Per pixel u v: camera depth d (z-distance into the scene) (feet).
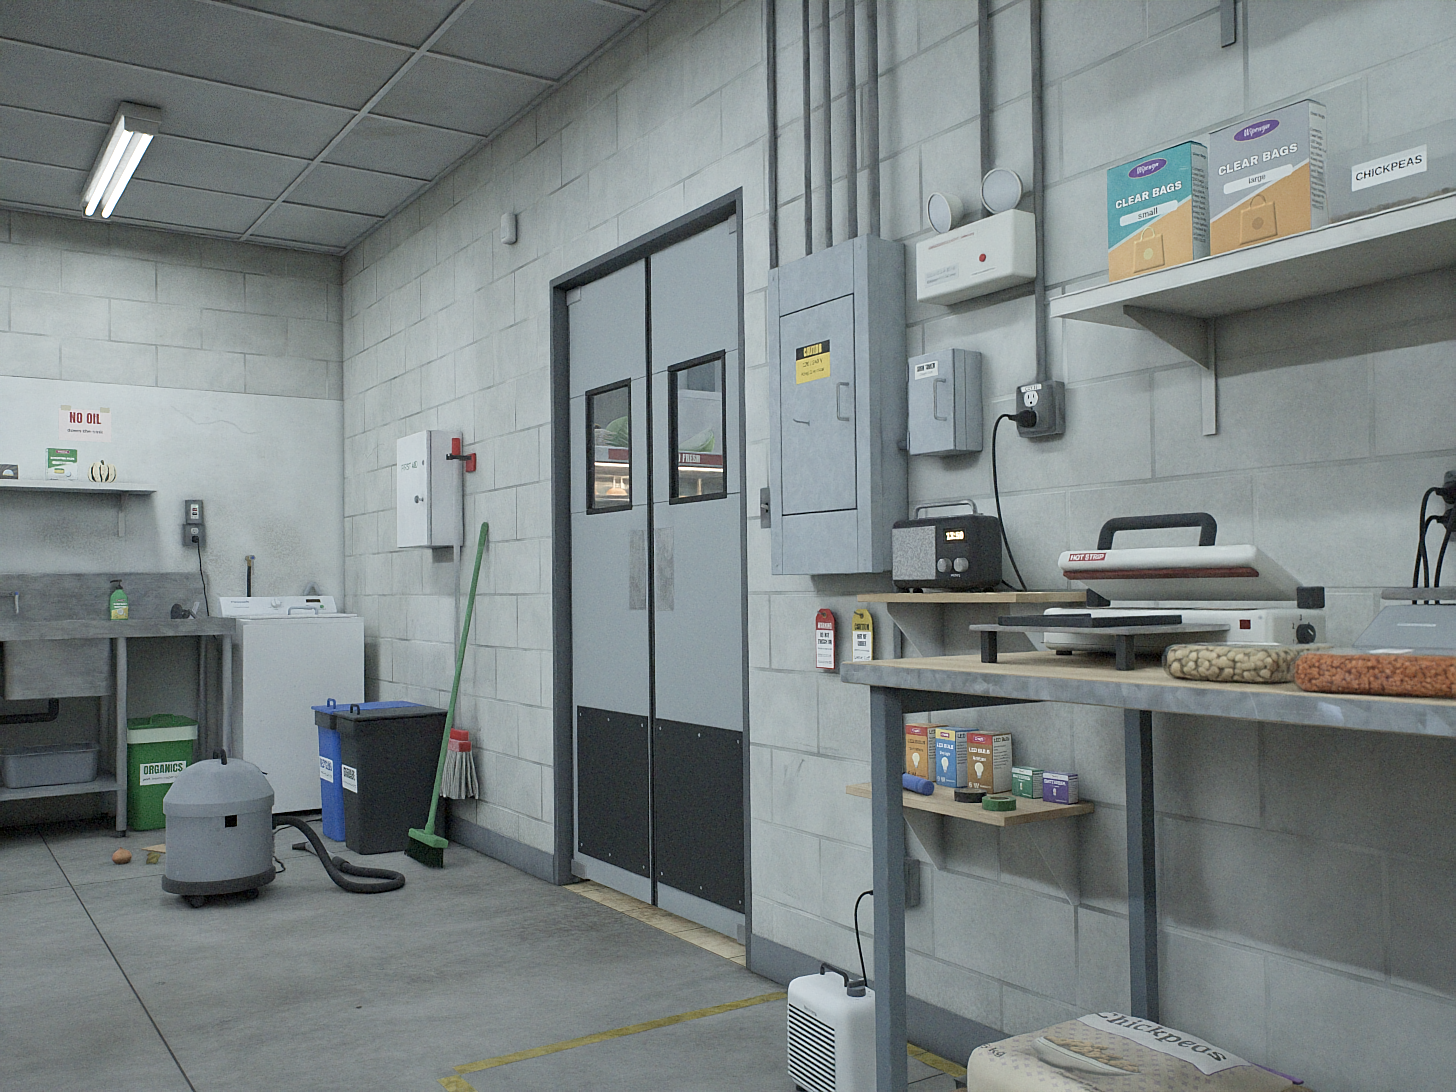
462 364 16.558
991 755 8.114
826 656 9.887
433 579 17.425
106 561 18.985
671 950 11.498
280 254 20.544
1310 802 6.575
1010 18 8.382
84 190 17.295
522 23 12.606
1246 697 4.382
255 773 13.732
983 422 8.568
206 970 11.091
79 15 12.347
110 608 18.755
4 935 12.346
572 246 13.849
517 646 15.038
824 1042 7.889
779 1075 8.532
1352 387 6.396
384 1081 8.521
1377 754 6.280
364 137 15.695
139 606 19.160
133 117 14.492
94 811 18.799
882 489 9.059
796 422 9.530
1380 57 6.290
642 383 12.849
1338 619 6.451
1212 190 6.513
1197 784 7.145
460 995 10.301
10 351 18.383
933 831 8.816
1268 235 6.250
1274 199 6.223
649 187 12.424
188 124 15.208
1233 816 6.952
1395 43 6.228
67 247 18.834
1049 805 7.689
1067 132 7.966
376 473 19.539
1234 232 6.404
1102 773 7.707
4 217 18.395
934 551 8.337
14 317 18.424
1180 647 4.866
